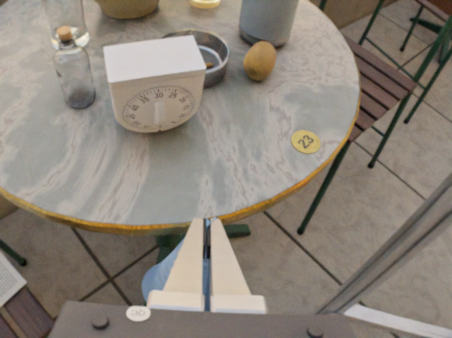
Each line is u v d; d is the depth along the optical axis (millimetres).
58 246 1079
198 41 517
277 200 399
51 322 543
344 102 494
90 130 420
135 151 409
